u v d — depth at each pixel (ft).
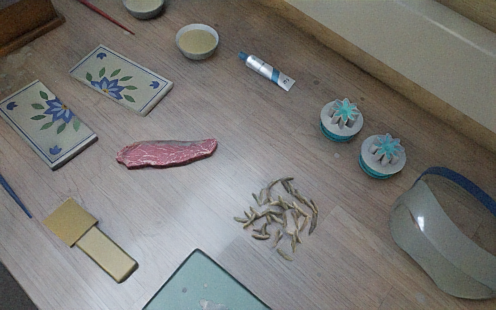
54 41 2.143
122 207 1.673
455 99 1.766
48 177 1.720
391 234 1.699
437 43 1.654
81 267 1.532
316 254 1.628
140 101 1.932
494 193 1.845
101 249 1.544
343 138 1.917
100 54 2.074
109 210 1.661
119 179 1.740
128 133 1.869
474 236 1.723
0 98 1.920
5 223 1.600
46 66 2.047
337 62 2.218
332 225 1.701
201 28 2.216
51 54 2.092
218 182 1.768
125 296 1.488
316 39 2.317
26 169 1.732
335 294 1.550
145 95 1.954
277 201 1.714
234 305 1.315
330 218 1.717
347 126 1.877
